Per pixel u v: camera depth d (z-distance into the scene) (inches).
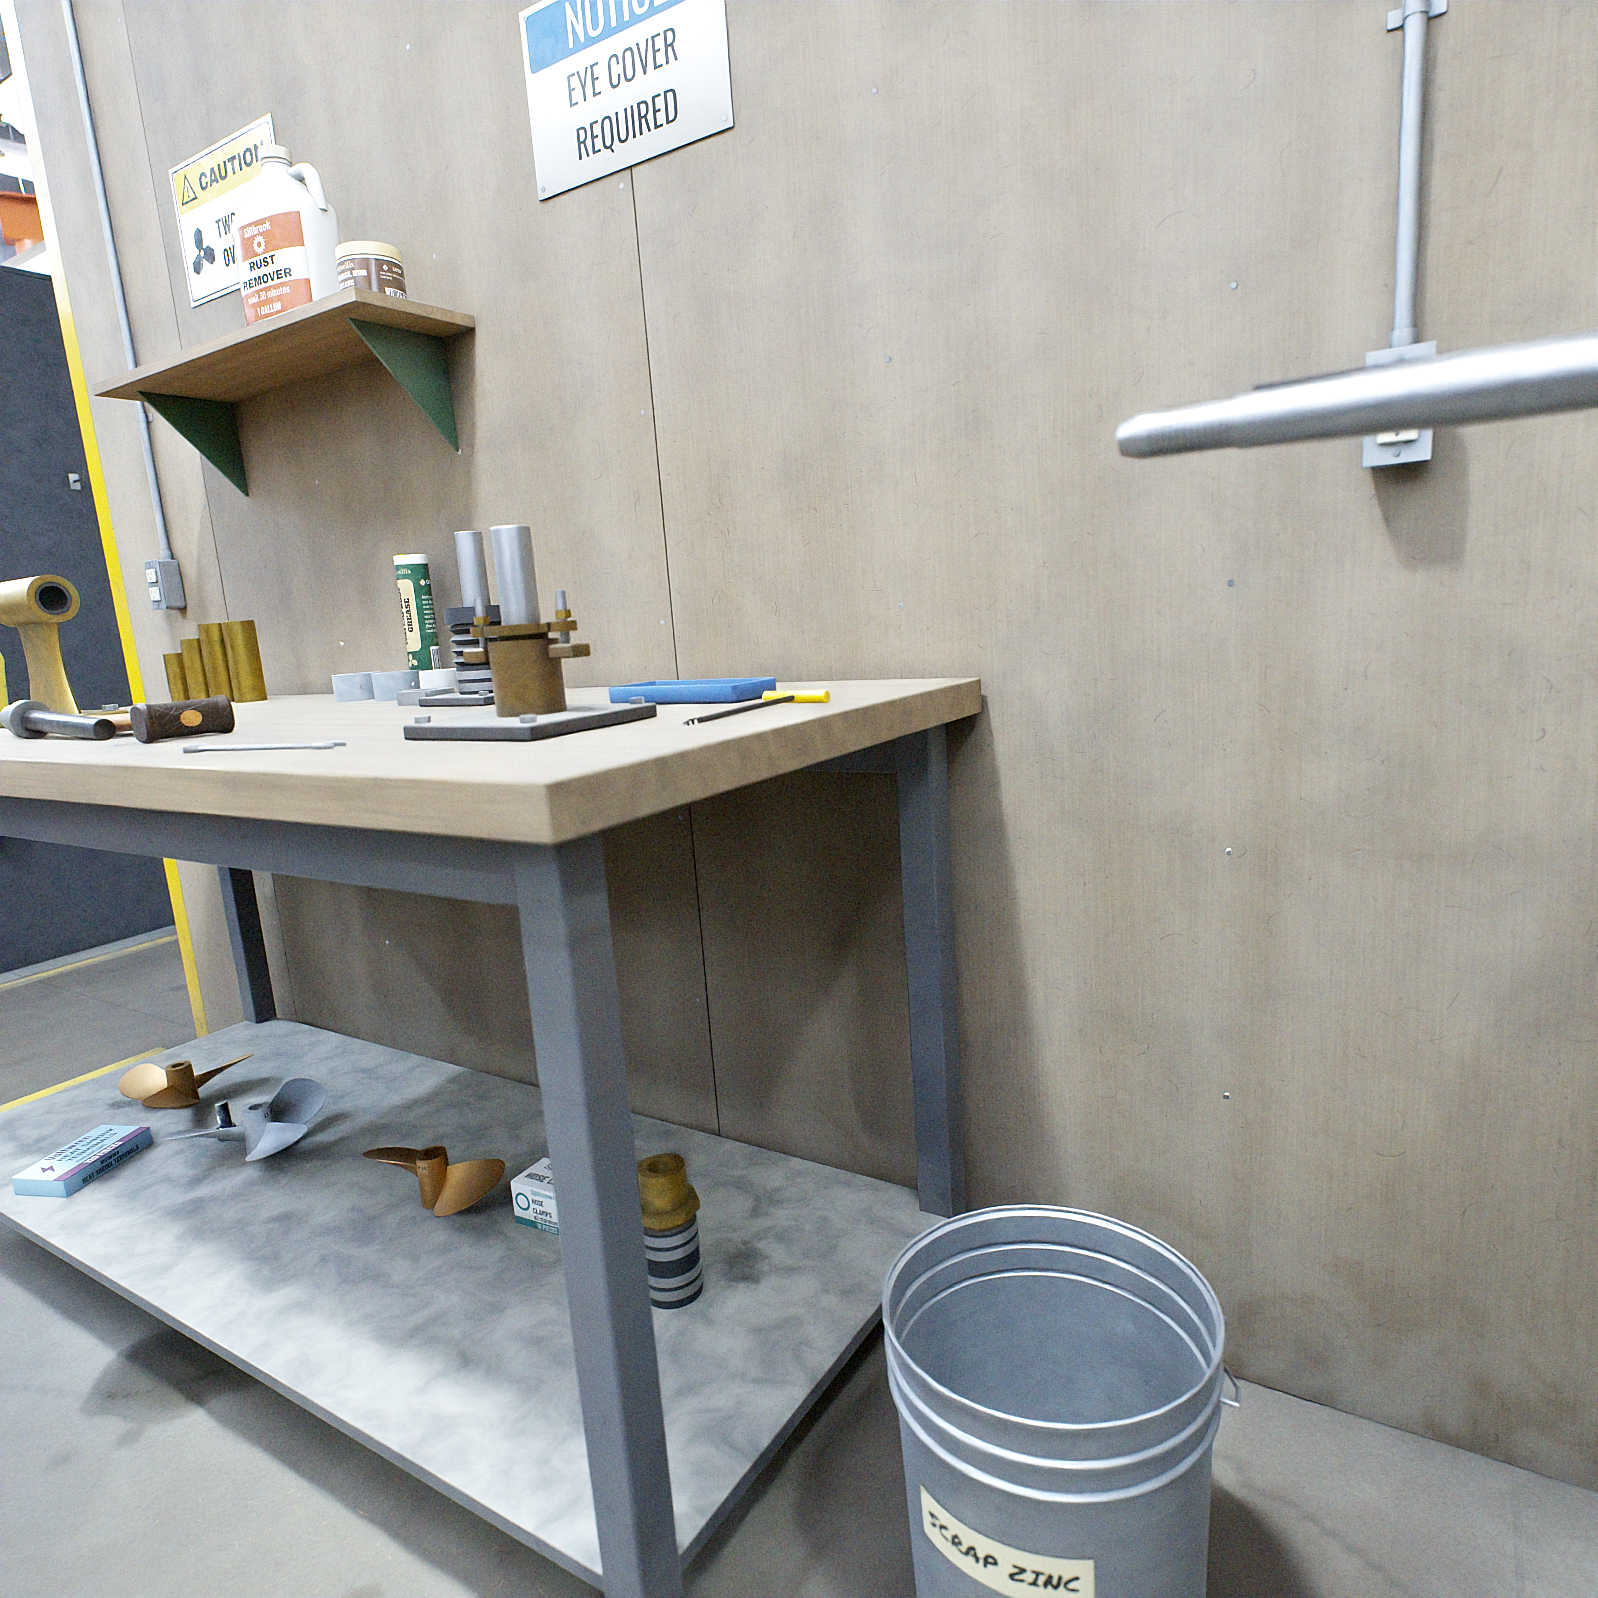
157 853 44.25
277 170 65.45
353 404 73.40
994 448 49.29
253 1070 80.72
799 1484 47.51
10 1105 94.45
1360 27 38.71
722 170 54.14
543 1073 31.89
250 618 85.52
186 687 83.21
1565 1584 40.36
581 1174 31.86
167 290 82.75
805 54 50.49
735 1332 47.46
